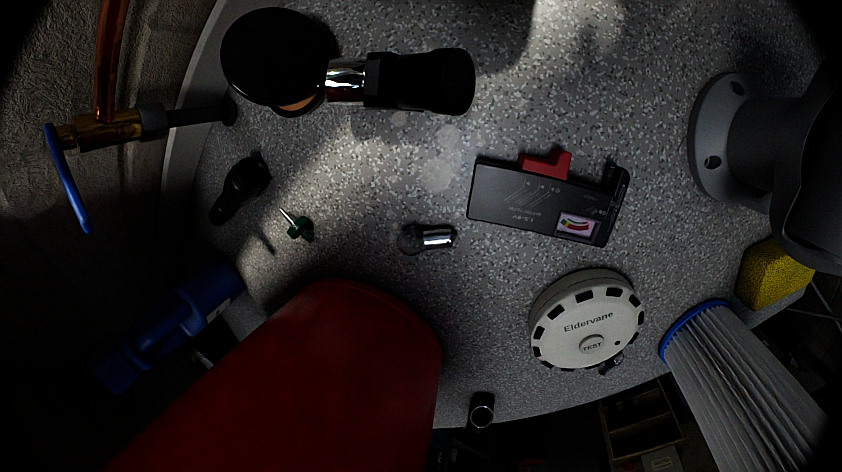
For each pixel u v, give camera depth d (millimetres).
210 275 267
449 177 174
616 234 156
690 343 148
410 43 133
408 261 218
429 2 115
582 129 132
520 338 229
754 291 103
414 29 127
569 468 2616
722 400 87
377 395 144
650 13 76
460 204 182
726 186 93
